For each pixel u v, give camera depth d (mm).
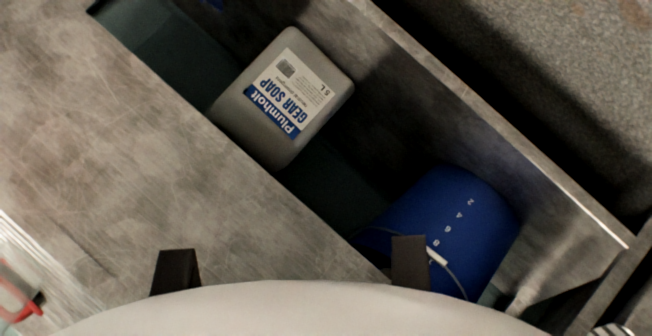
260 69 2461
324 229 2156
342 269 2146
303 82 2485
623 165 2502
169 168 2119
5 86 2088
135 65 2151
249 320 115
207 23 2787
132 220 2082
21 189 2051
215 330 114
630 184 2538
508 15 2373
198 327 115
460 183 2472
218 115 2427
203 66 2835
